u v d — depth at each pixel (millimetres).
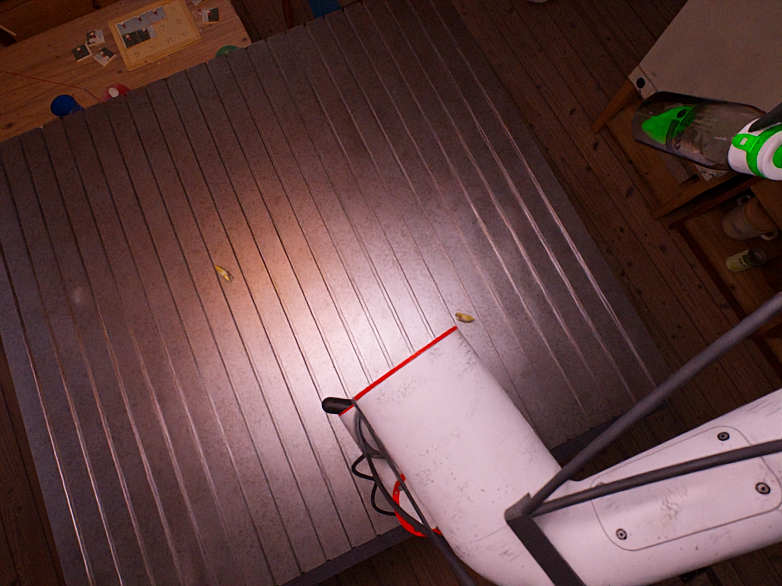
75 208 1041
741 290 1704
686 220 1758
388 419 325
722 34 1233
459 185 1057
